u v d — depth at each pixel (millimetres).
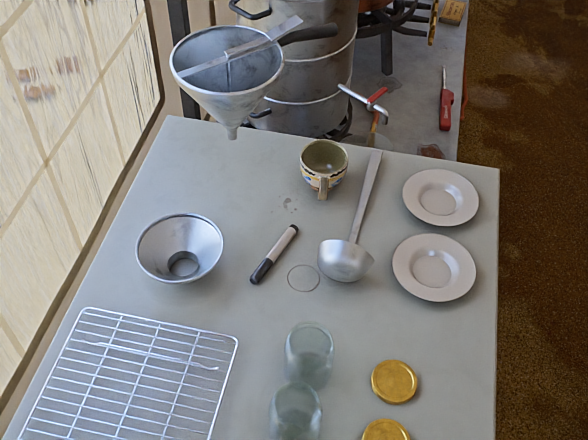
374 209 1194
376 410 948
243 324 1036
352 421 937
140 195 1207
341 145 1200
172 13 1237
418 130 1727
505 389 1880
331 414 943
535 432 1800
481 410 950
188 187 1221
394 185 1233
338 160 1226
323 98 1426
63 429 922
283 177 1242
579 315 2043
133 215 1176
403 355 1005
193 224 1095
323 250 1043
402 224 1172
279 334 1025
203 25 1928
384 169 1260
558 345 1975
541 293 2094
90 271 1096
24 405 944
